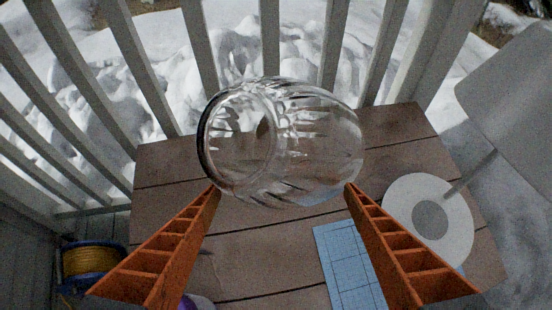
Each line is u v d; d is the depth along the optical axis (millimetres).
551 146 126
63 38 330
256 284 364
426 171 471
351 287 355
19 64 331
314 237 404
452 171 469
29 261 689
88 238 885
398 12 423
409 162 483
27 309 597
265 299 351
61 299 732
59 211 786
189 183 462
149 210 430
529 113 138
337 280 362
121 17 333
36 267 721
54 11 299
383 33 471
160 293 69
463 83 211
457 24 426
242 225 418
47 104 416
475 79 194
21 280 622
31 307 625
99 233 900
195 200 128
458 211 402
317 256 388
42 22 288
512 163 147
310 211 431
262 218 425
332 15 413
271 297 353
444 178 461
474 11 401
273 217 426
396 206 412
